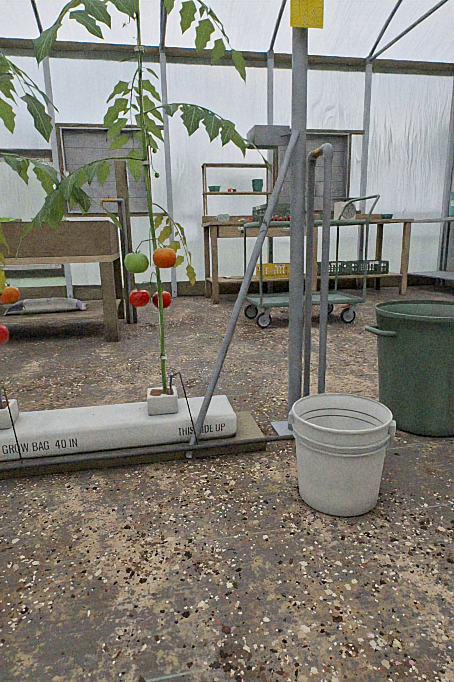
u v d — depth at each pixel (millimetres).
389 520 1057
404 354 1446
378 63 5129
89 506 1140
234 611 809
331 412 1239
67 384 2120
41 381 2171
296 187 1351
